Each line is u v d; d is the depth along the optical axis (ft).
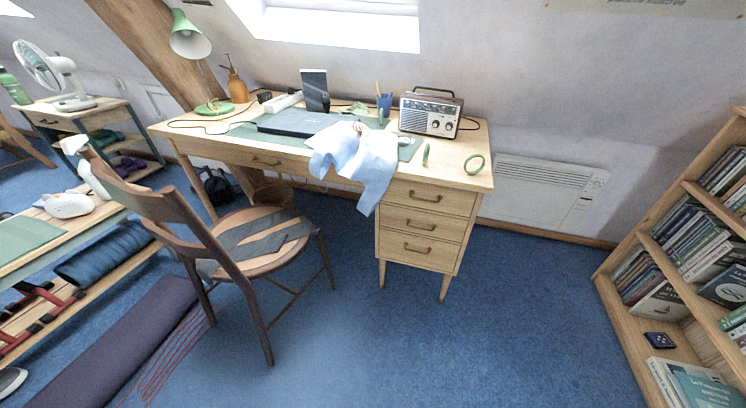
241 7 3.296
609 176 4.271
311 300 4.147
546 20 2.459
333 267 4.680
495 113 4.131
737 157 2.872
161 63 3.438
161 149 7.002
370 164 2.610
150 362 3.347
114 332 3.318
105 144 5.864
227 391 3.144
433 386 3.293
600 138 4.178
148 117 6.400
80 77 6.158
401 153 2.969
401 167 2.766
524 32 2.631
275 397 3.120
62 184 6.210
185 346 3.503
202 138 3.112
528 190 4.783
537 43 2.723
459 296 4.339
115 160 6.817
